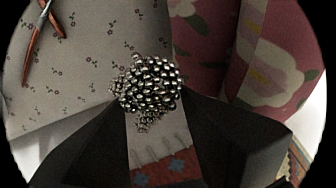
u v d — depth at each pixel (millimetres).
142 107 86
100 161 55
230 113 52
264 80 70
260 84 73
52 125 270
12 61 105
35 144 225
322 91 375
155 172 212
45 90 165
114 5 148
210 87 168
